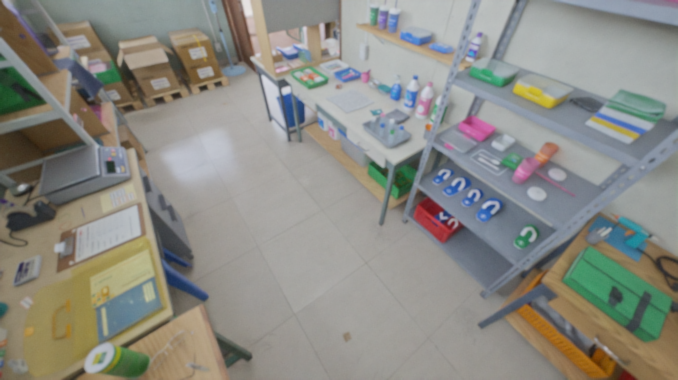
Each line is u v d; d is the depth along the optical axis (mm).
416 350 1452
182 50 3152
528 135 1375
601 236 1058
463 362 1412
